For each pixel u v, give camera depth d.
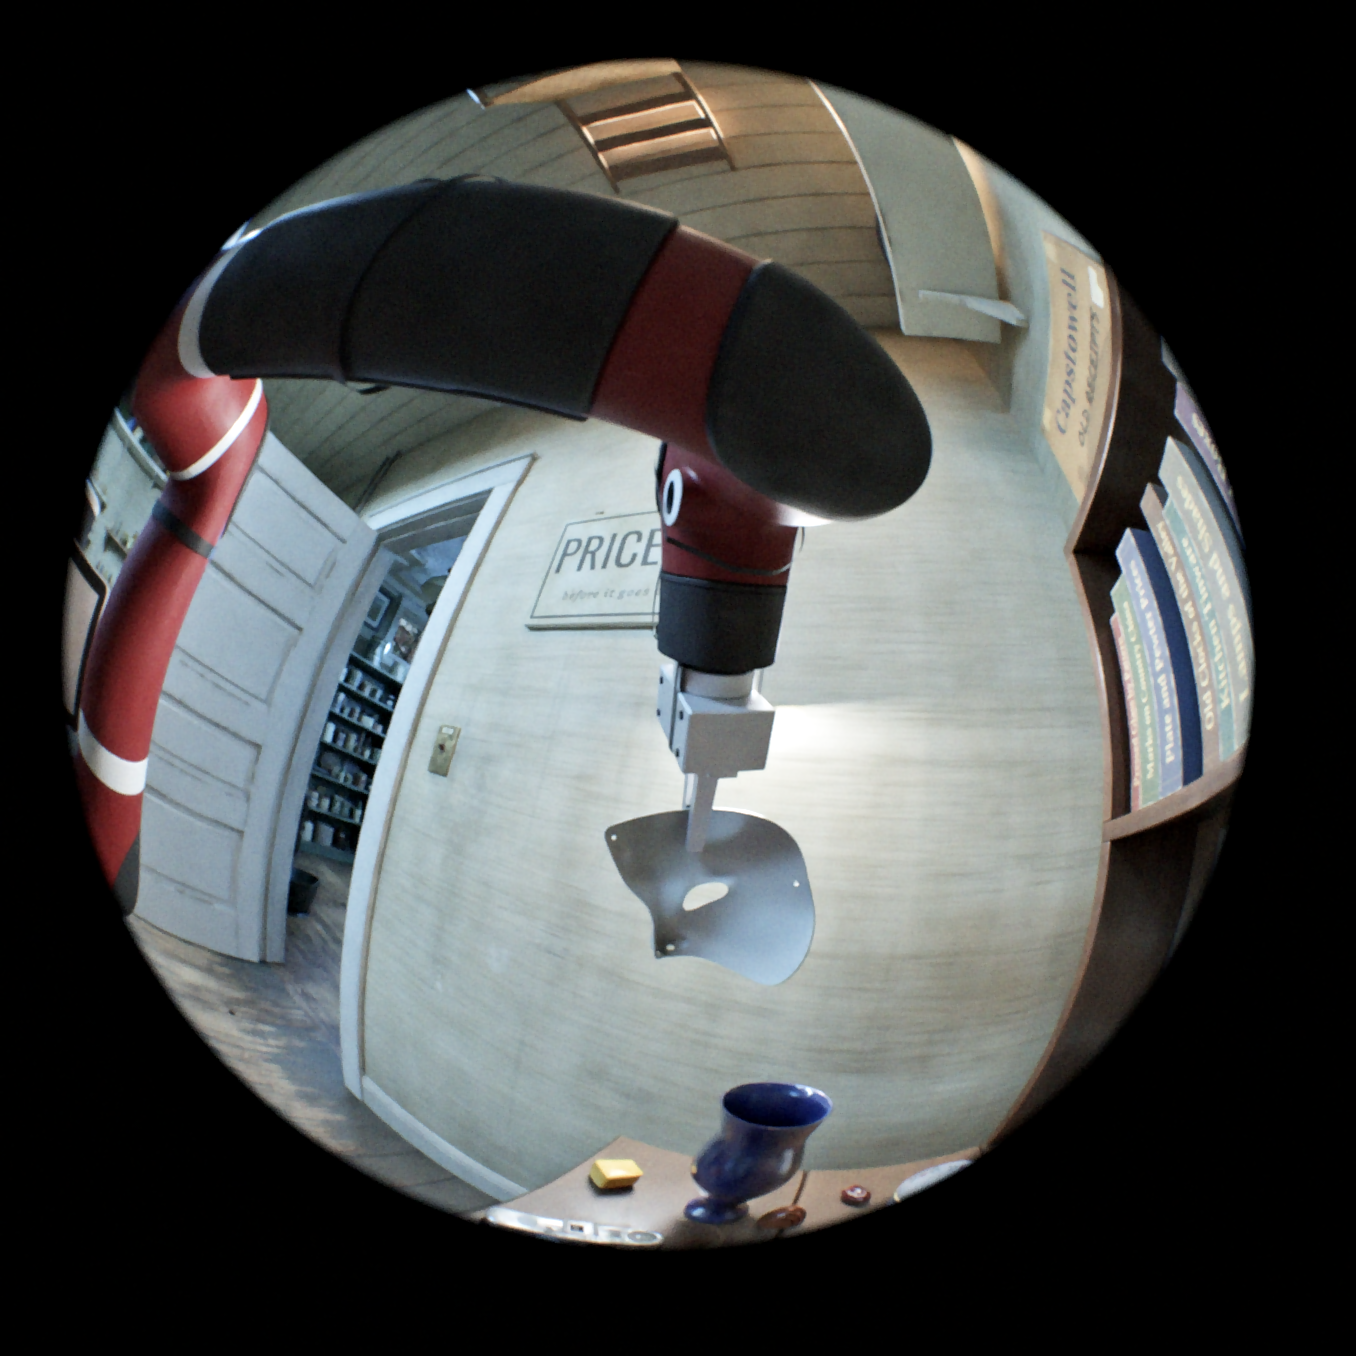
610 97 0.375
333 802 3.370
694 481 0.217
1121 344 0.105
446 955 0.682
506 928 0.674
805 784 0.620
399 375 0.104
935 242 0.455
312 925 1.604
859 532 0.774
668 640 0.279
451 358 0.097
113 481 0.884
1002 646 0.575
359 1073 0.543
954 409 0.820
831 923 0.510
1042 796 0.452
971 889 0.446
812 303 0.098
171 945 0.416
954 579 0.658
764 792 0.638
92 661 0.086
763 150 0.564
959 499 0.717
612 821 0.705
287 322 0.070
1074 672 0.495
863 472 0.130
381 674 4.008
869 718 0.625
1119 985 0.110
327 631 1.475
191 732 0.870
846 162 0.522
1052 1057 0.114
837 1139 0.296
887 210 0.432
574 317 0.090
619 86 0.316
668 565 0.271
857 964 0.465
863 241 0.797
